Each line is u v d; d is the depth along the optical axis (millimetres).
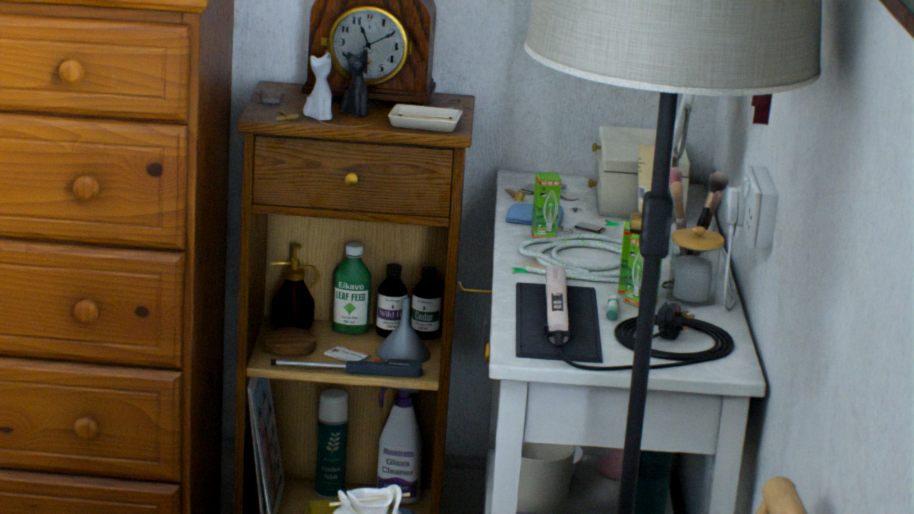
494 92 3619
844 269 2270
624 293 3047
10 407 3356
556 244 3243
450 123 3335
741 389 2741
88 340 3311
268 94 3515
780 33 2223
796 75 2259
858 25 2280
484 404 3823
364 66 3381
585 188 3573
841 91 2365
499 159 3660
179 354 3318
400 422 3738
